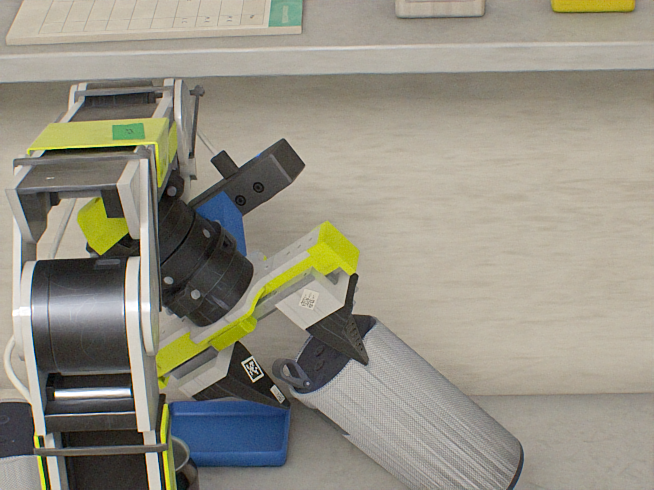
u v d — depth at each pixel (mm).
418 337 1500
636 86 1377
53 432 867
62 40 1184
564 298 1475
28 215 820
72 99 1046
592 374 1512
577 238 1447
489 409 1503
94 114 1004
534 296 1476
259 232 1457
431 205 1437
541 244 1451
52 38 1183
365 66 1164
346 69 1165
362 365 1165
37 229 855
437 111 1396
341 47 1158
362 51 1158
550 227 1443
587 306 1478
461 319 1490
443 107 1394
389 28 1183
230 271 1107
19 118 1414
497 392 1525
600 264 1458
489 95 1387
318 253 1087
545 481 1405
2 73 1177
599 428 1470
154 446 867
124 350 823
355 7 1223
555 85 1380
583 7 1193
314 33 1180
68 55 1169
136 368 828
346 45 1159
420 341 1502
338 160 1421
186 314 1098
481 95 1387
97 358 827
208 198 1174
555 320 1486
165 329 1167
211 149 1171
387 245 1457
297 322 1115
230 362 1166
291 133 1411
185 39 1181
